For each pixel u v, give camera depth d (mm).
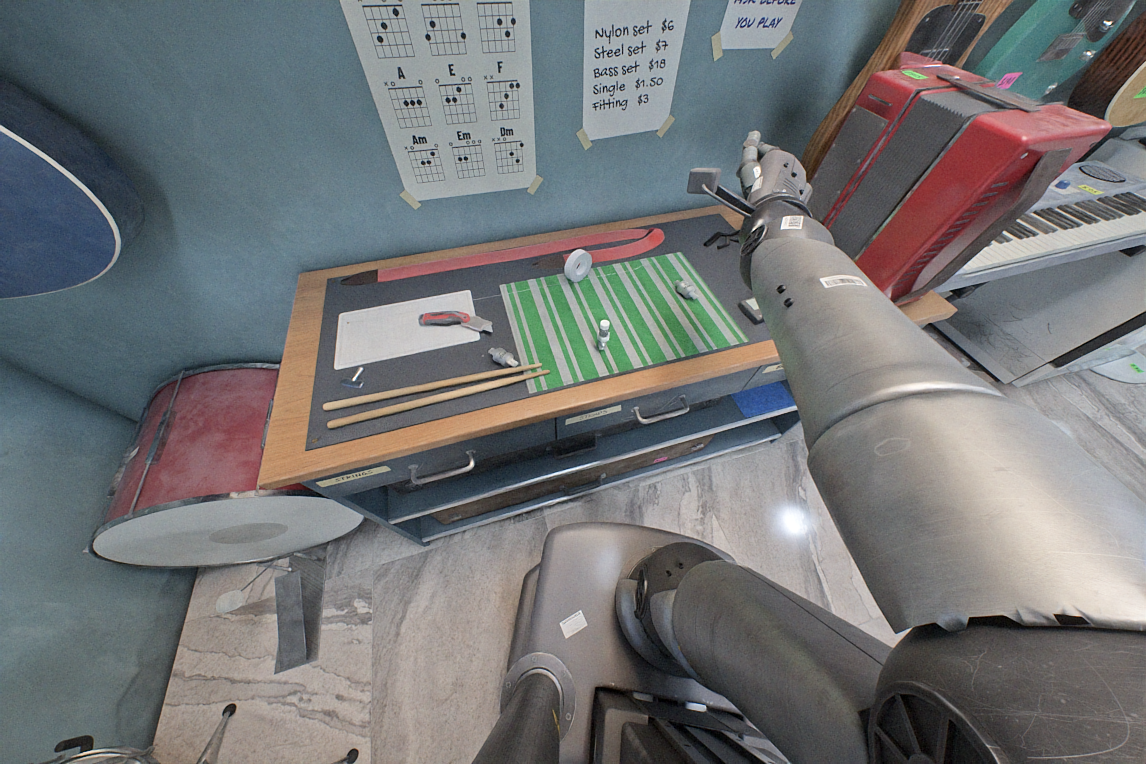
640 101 788
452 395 656
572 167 864
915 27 712
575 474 1162
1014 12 864
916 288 761
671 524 1296
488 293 832
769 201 369
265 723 987
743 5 702
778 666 153
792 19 744
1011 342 1577
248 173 695
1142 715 66
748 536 1275
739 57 774
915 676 94
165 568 1099
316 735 975
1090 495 98
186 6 519
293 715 997
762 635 174
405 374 698
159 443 853
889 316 188
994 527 99
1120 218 1008
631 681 432
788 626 175
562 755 397
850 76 877
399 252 913
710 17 703
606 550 515
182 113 605
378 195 792
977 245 635
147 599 1031
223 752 955
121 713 912
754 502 1344
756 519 1309
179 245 761
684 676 390
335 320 779
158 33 531
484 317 788
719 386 795
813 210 826
